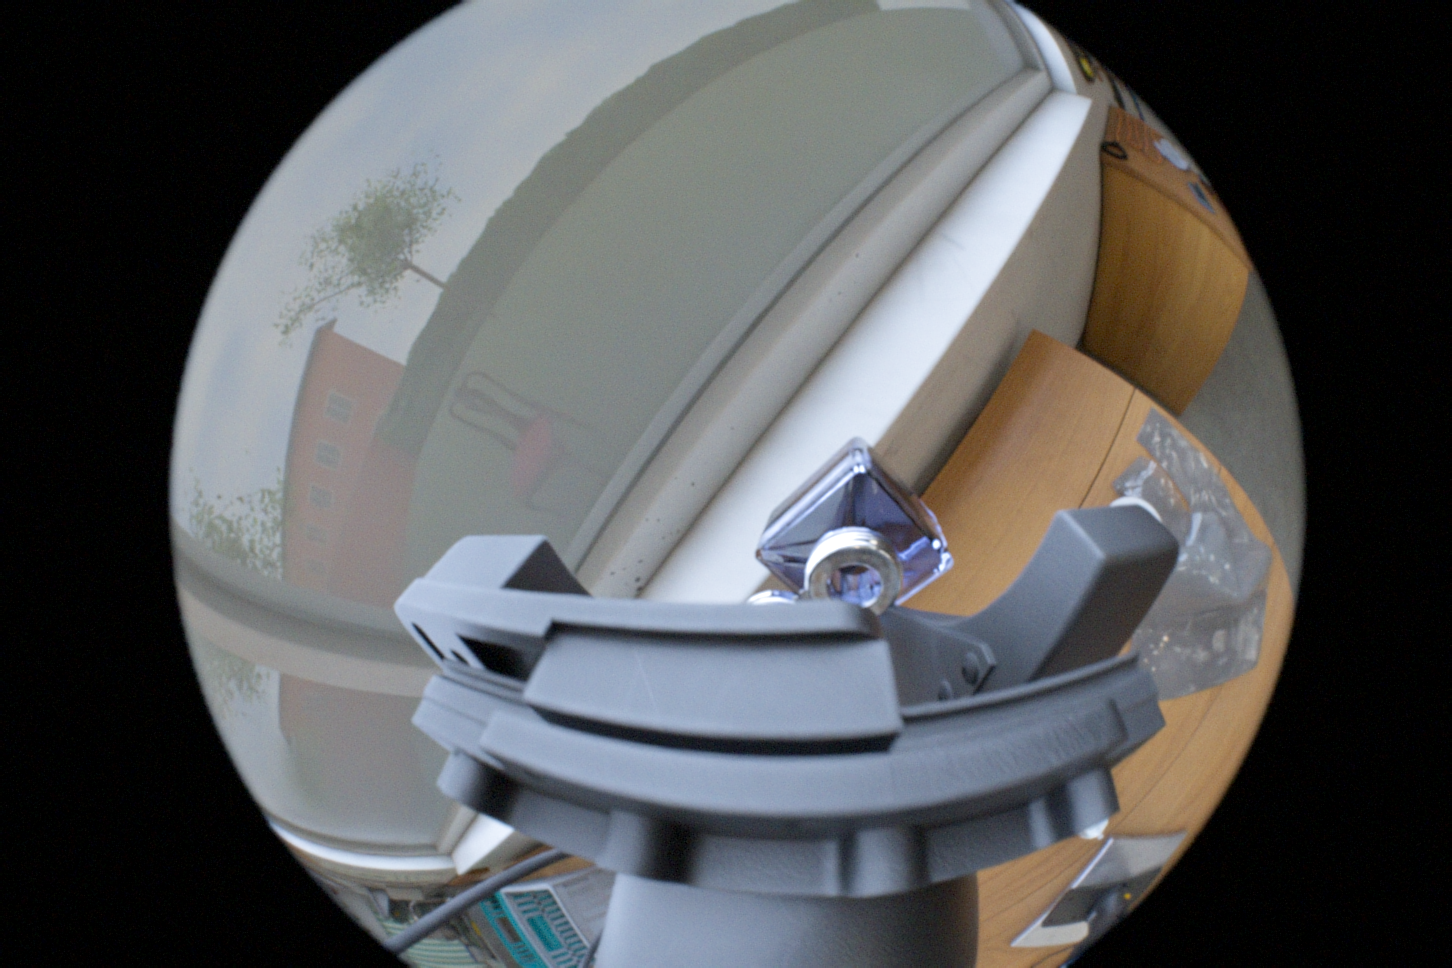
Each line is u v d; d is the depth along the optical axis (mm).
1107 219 395
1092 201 333
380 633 191
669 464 258
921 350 224
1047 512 300
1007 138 203
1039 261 303
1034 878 155
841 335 266
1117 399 264
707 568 275
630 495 274
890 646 111
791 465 259
